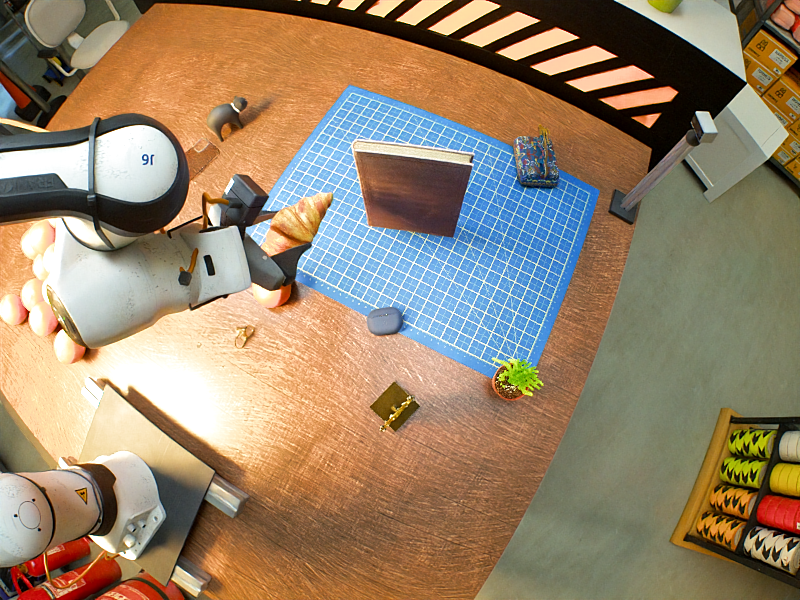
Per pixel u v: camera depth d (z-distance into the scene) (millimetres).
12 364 651
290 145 759
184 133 778
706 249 1557
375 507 599
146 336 668
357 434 628
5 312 603
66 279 248
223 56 839
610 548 1262
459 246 699
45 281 620
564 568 1252
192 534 581
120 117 219
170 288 330
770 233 1584
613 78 738
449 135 756
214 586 556
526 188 727
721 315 1480
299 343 664
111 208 217
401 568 572
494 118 770
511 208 716
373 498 603
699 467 1322
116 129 212
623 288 1514
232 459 617
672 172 1655
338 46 830
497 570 1261
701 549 1173
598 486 1329
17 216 167
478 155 744
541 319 667
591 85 795
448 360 656
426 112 771
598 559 1253
